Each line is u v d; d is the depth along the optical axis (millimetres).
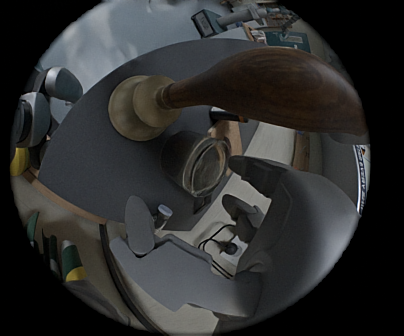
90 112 68
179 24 556
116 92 73
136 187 133
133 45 485
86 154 77
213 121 196
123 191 120
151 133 110
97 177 92
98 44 269
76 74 300
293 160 254
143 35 467
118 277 203
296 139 281
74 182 70
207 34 716
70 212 306
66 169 61
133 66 76
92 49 264
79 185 76
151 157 135
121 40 382
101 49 324
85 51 228
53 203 209
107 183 102
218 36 622
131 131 95
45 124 74
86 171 80
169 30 562
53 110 270
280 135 347
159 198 168
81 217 366
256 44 240
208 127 192
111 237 422
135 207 53
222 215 296
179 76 118
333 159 105
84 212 371
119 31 298
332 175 98
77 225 290
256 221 72
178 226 242
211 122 193
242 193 308
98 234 384
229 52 157
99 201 98
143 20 330
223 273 161
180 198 206
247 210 91
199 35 785
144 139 115
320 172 171
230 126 229
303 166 219
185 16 492
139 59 76
